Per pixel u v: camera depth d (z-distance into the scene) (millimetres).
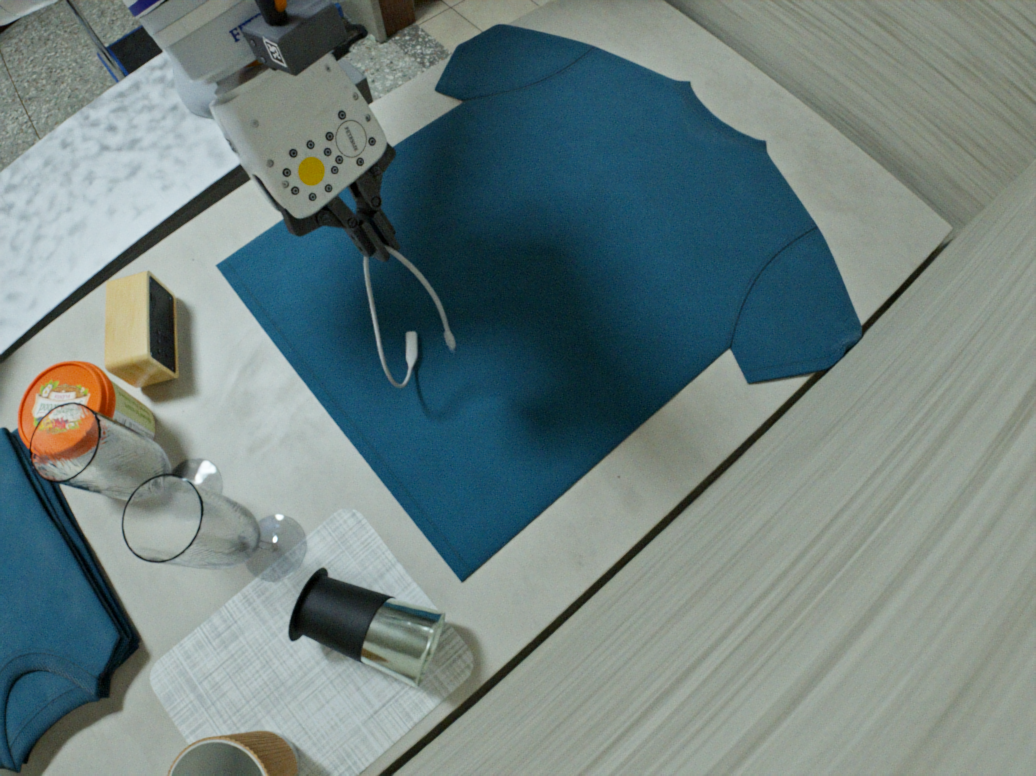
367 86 979
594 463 660
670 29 893
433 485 649
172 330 703
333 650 596
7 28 2063
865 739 85
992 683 72
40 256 848
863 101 812
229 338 712
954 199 794
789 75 885
